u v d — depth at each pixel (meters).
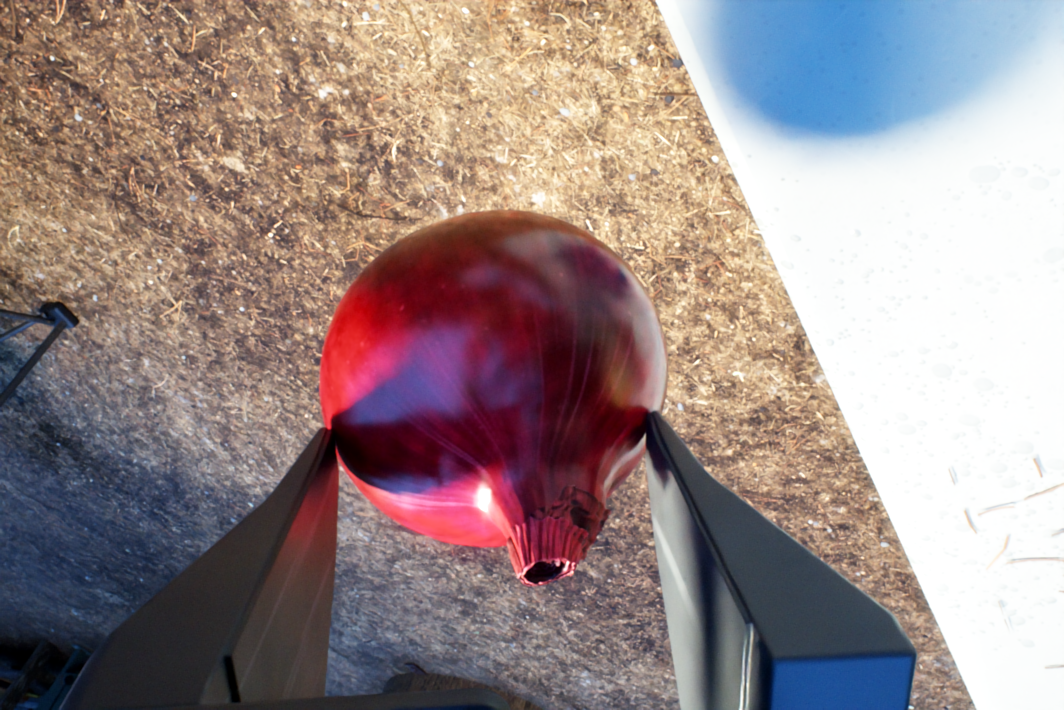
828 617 0.132
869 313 0.283
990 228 0.248
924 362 0.290
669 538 0.178
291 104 1.309
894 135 0.237
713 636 0.150
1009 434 0.301
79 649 4.028
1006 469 0.314
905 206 0.251
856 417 0.319
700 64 0.240
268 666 0.145
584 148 1.204
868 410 0.314
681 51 0.240
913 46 0.219
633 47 1.075
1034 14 0.205
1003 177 0.236
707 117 1.113
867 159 0.244
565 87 1.145
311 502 0.172
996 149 0.231
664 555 0.184
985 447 0.309
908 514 0.348
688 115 1.119
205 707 0.119
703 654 0.158
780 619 0.132
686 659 0.171
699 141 1.141
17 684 4.006
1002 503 0.327
